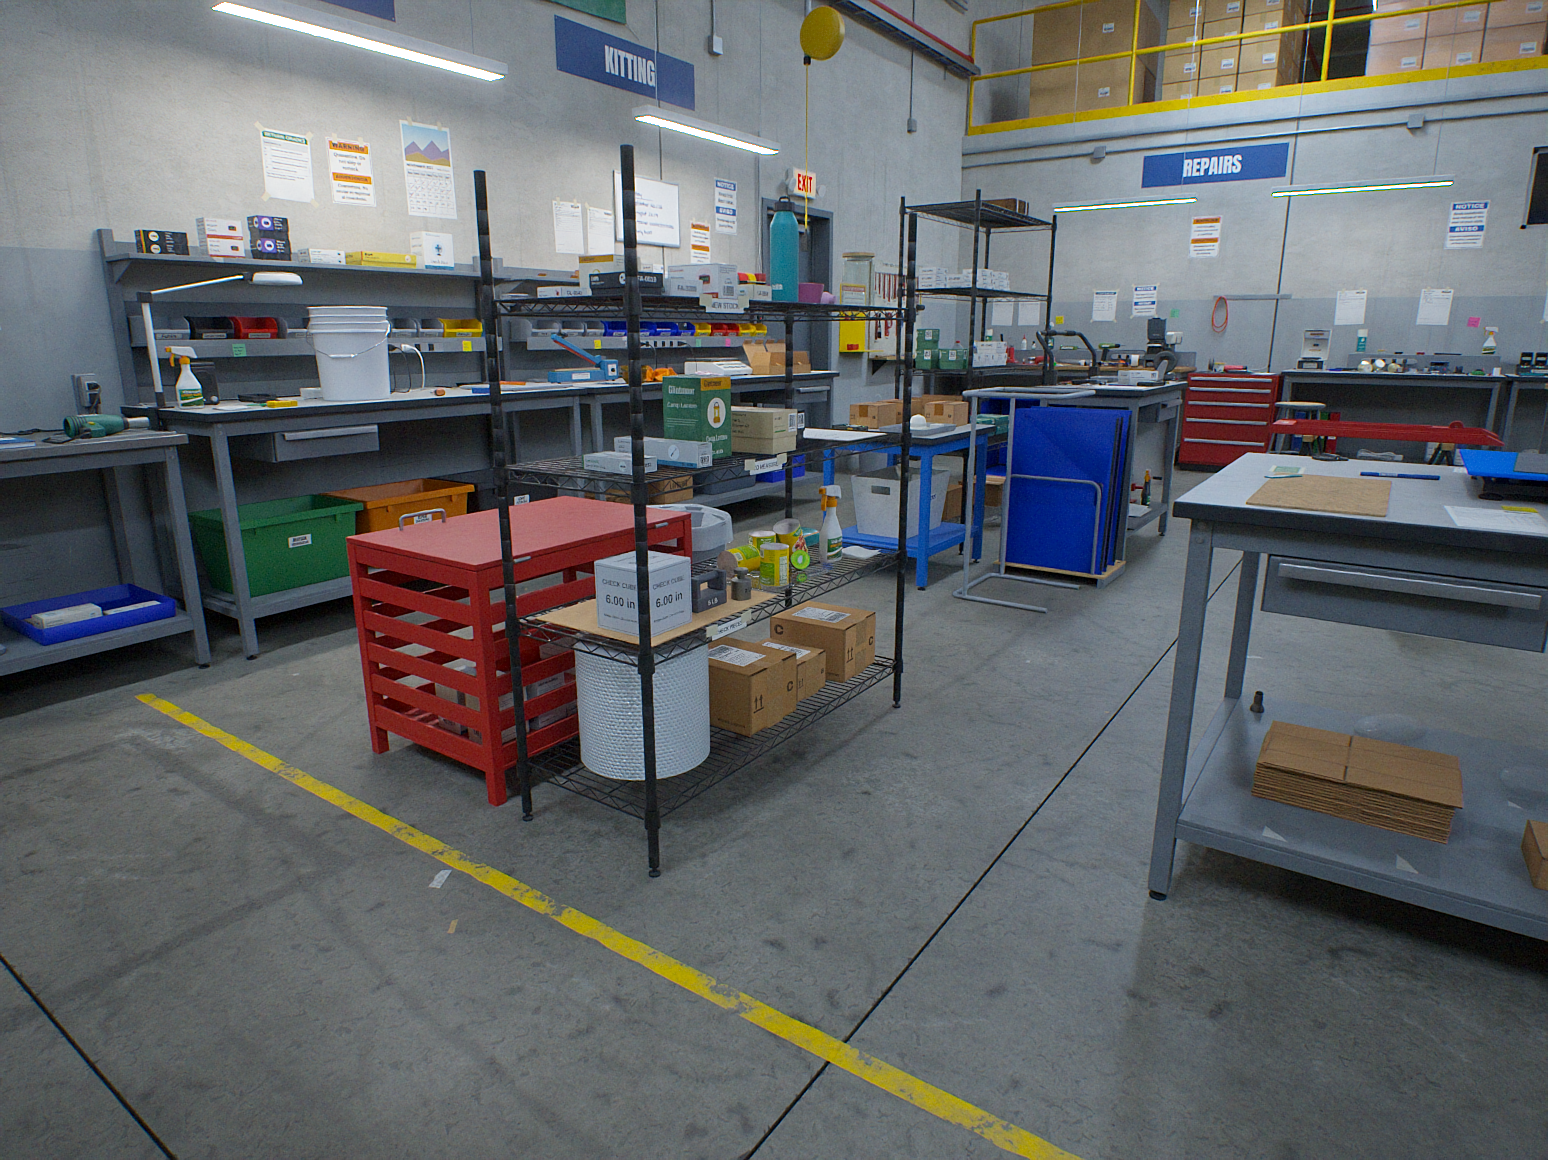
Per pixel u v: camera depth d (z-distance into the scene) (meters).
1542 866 1.586
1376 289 7.481
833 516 2.633
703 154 6.060
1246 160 7.821
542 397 4.331
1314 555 1.613
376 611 2.554
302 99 3.902
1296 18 8.359
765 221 6.698
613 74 5.317
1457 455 6.942
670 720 2.097
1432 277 7.245
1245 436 7.747
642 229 5.682
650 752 1.934
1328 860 1.705
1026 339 9.261
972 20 9.004
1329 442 7.425
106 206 3.374
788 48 6.644
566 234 5.208
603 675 2.062
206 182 3.643
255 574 3.457
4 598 3.290
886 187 8.085
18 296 3.195
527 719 2.360
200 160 3.613
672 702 2.089
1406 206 7.245
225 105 3.656
